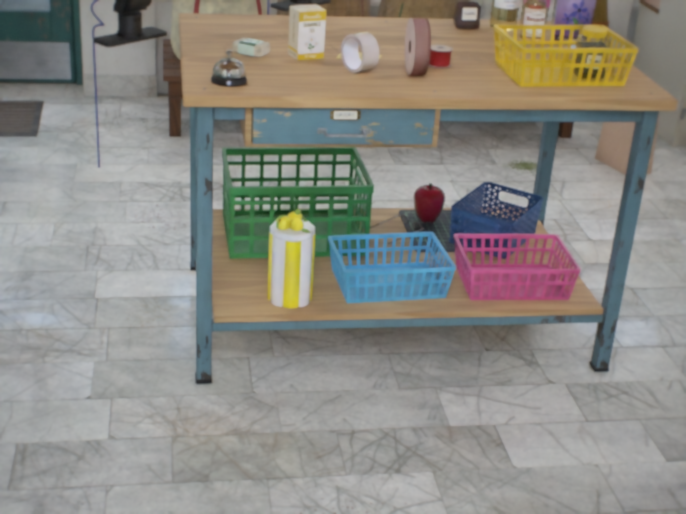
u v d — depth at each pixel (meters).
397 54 2.917
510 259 3.222
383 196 4.093
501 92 2.671
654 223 4.015
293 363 3.013
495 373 3.028
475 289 3.033
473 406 2.876
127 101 4.885
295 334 3.153
